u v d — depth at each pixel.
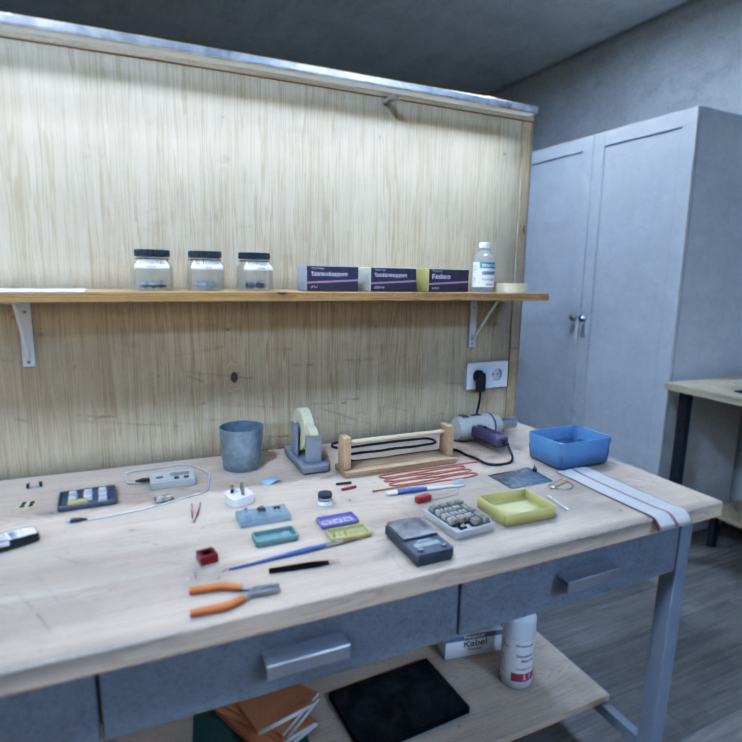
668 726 1.547
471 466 1.346
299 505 1.101
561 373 3.121
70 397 1.236
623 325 2.712
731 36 2.701
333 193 1.410
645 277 2.581
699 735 1.516
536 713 1.367
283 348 1.423
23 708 0.675
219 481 1.218
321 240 1.417
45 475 1.241
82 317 1.219
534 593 1.015
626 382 2.714
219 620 0.732
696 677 1.742
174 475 1.205
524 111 1.449
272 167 1.336
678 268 2.414
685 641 1.918
